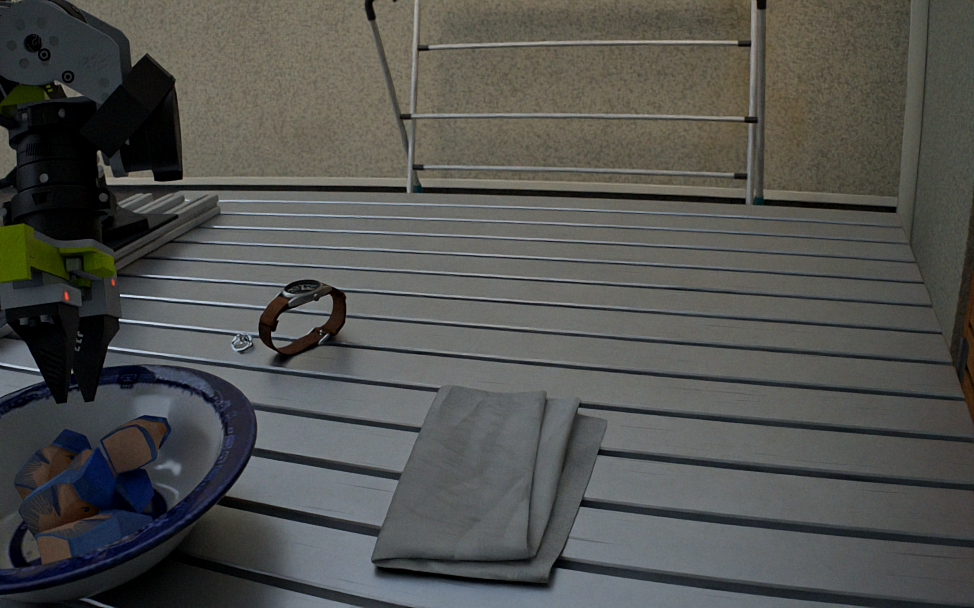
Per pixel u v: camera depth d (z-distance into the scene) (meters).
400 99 2.608
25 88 0.524
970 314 1.576
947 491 0.497
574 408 0.615
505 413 0.622
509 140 2.544
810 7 2.094
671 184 2.429
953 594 0.415
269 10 2.629
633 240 0.968
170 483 0.556
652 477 0.548
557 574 0.470
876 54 2.082
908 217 2.219
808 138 2.238
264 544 0.511
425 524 0.499
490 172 2.608
